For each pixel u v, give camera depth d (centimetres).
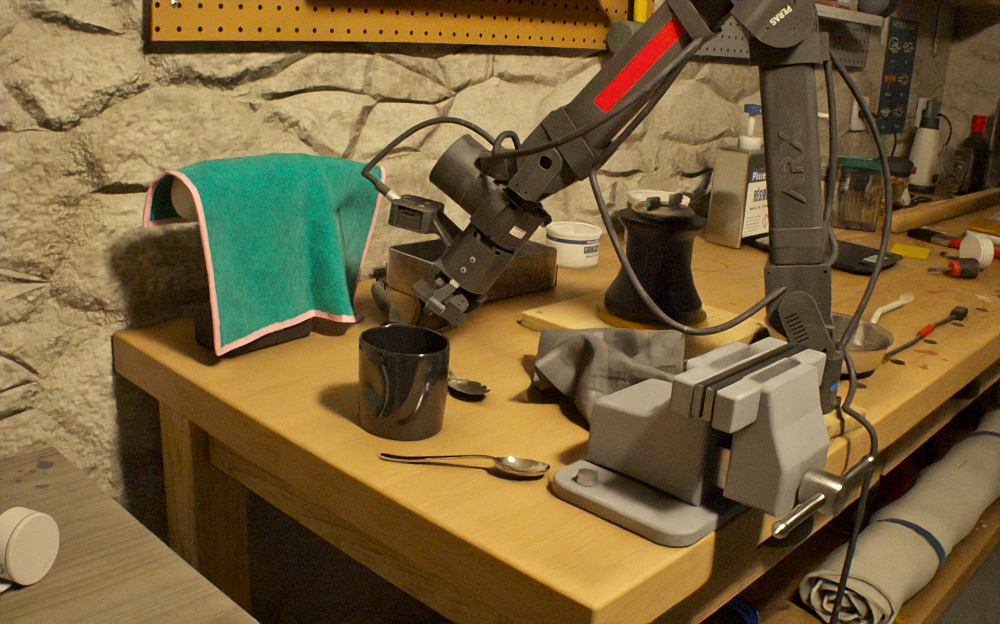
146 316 106.1
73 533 84.5
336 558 139.0
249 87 108.1
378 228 128.6
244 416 85.6
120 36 94.8
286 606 133.9
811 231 83.6
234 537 110.1
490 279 96.5
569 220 158.6
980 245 157.8
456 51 130.2
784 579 181.1
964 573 186.9
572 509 72.3
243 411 85.7
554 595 62.3
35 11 87.6
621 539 68.4
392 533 73.4
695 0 81.3
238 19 101.9
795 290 85.1
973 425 261.5
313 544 134.8
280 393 89.8
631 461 73.9
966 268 152.4
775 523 61.5
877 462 115.3
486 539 67.3
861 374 105.3
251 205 94.5
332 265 102.4
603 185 163.0
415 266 120.5
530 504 72.6
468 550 67.5
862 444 91.1
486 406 90.3
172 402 95.5
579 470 73.8
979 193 227.7
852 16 191.9
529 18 135.6
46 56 89.7
